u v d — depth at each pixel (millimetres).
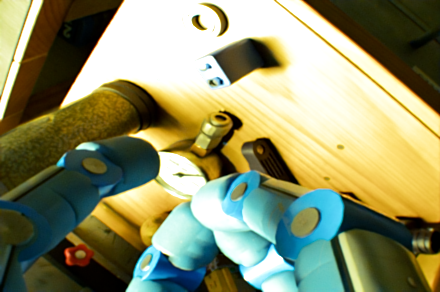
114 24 332
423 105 249
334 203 72
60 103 591
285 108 304
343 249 64
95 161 109
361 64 251
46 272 541
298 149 325
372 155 293
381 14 366
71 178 98
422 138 263
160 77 347
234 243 123
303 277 67
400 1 413
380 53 255
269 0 253
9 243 74
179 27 302
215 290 469
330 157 314
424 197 294
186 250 124
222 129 324
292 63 275
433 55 373
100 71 382
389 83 250
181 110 362
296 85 286
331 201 73
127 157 116
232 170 382
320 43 255
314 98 285
